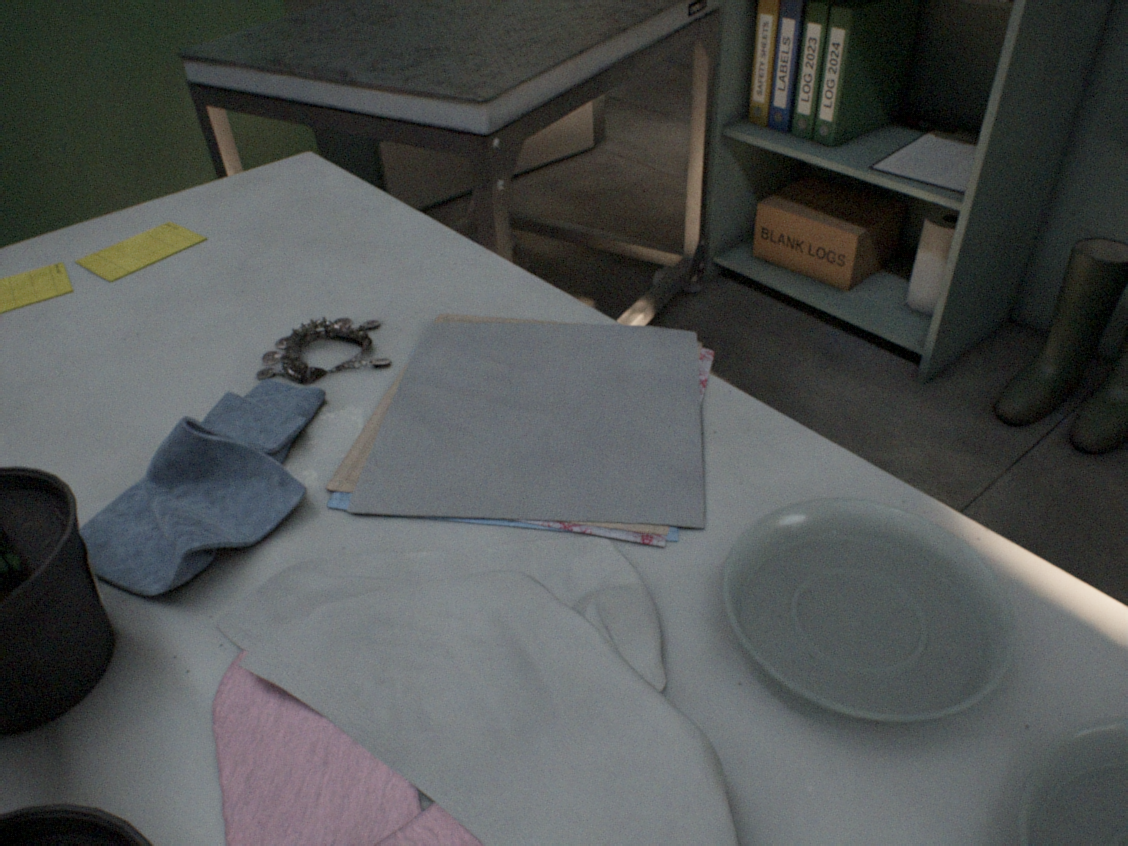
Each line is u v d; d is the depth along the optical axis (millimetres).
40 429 636
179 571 480
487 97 1287
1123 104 1744
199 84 1645
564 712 392
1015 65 1523
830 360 2055
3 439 629
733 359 2080
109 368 697
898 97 2050
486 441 590
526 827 364
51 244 893
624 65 1616
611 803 362
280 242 865
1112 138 1788
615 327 696
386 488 556
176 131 2049
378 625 439
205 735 426
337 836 379
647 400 617
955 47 1940
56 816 294
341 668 432
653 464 562
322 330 709
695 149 2072
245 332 730
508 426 602
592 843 354
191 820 391
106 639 457
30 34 1769
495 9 1736
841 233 2080
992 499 1659
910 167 1852
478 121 1311
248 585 503
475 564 504
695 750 370
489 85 1334
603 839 354
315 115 1505
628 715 380
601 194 2886
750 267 2277
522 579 456
